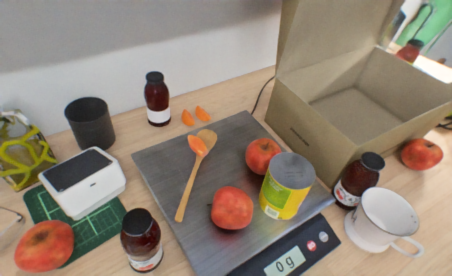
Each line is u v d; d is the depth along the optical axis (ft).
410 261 1.778
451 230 1.954
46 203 1.792
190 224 1.632
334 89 2.777
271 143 1.809
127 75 2.221
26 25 1.677
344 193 1.879
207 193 1.779
